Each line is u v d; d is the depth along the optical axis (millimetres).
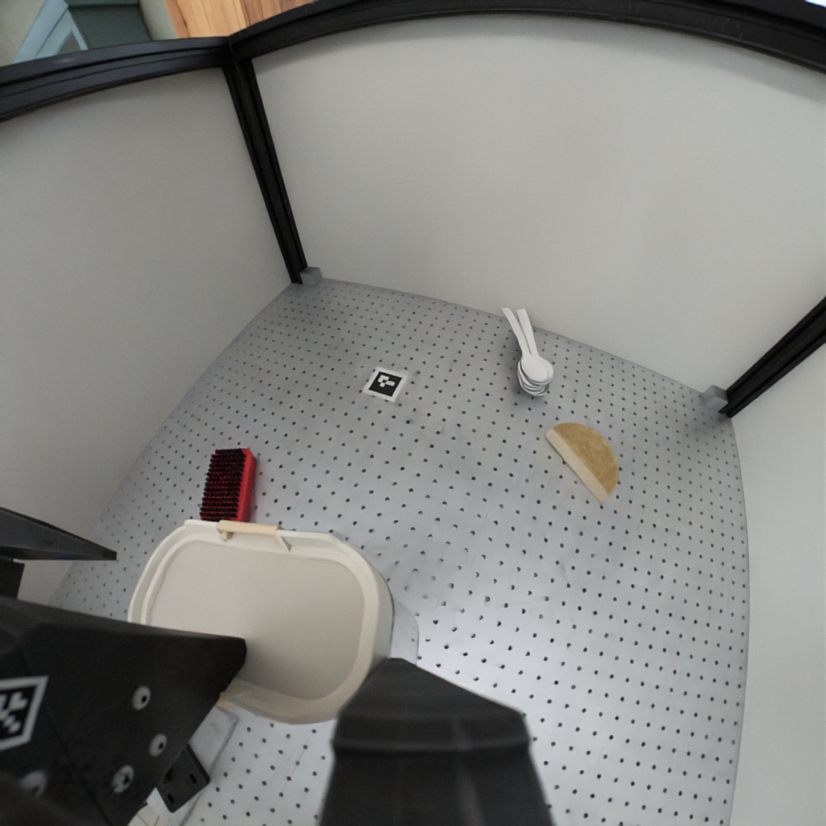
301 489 435
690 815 161
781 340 321
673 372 503
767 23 98
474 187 414
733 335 375
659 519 376
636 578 336
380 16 214
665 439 447
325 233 606
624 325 490
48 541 92
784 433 316
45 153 180
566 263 455
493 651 309
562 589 342
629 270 405
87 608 317
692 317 400
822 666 154
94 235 277
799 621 201
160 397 489
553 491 416
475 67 260
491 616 333
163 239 379
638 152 265
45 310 253
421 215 495
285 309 675
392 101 332
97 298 317
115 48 165
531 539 382
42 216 208
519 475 433
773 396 353
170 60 219
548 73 236
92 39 500
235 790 209
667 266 364
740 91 156
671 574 330
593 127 267
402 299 659
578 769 216
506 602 341
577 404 494
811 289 248
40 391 275
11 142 147
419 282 632
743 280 305
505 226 451
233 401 530
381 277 661
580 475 418
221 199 442
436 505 416
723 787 167
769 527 299
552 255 456
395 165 426
